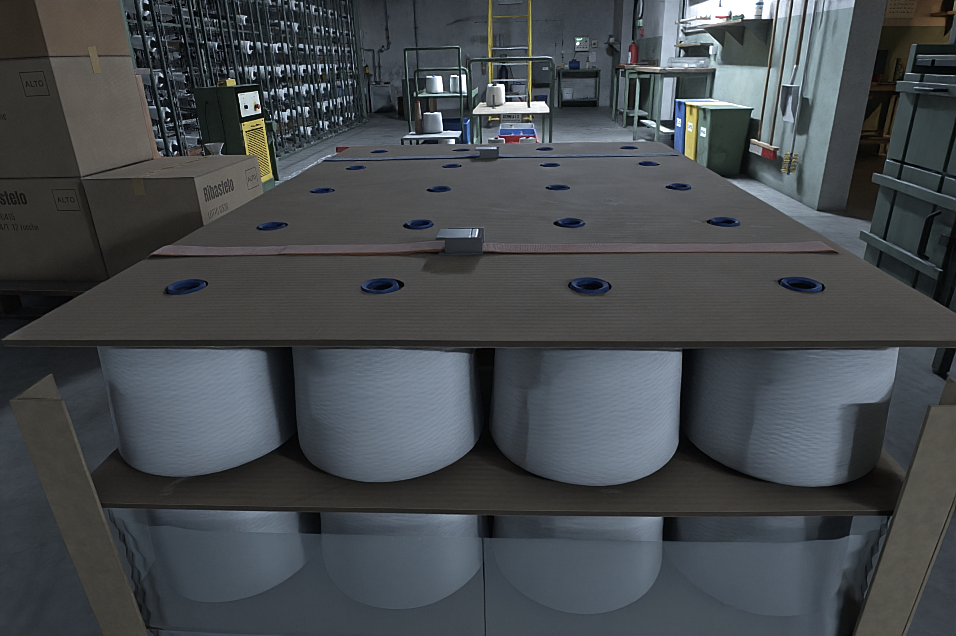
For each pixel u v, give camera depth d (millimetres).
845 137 3937
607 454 528
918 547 515
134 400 540
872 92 6248
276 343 474
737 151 5259
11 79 2336
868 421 514
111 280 615
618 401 513
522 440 556
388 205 903
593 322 490
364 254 673
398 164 1258
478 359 796
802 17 4161
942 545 1307
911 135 2338
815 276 578
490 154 1300
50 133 2407
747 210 830
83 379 2121
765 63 4963
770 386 514
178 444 551
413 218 825
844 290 541
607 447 525
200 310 532
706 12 6488
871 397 506
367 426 531
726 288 553
